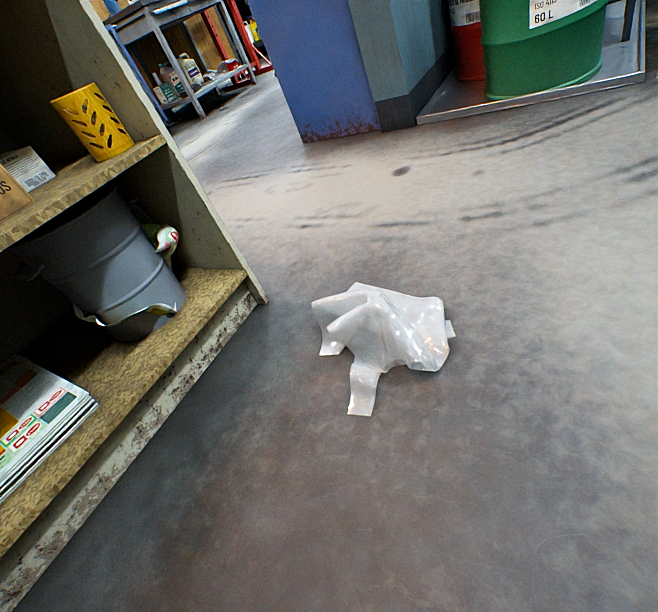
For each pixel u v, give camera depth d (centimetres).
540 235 86.3
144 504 70.0
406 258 96.9
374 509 55.9
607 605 41.2
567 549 45.4
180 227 95.2
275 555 55.9
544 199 95.4
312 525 57.2
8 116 94.4
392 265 96.8
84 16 63.5
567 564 44.4
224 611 52.9
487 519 50.2
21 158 75.9
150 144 73.1
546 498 49.7
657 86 116.6
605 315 66.1
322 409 72.0
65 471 65.6
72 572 65.1
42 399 77.5
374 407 68.5
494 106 144.2
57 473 65.9
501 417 59.4
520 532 48.0
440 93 178.1
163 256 92.2
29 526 64.6
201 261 102.3
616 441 51.7
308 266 109.7
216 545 59.9
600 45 133.8
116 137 73.1
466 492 53.4
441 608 45.3
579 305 69.3
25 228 58.2
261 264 119.8
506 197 101.5
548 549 45.9
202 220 89.0
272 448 69.4
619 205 84.7
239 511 62.7
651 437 50.8
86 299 80.2
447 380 67.4
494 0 128.2
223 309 95.0
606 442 52.0
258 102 324.3
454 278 85.7
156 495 70.5
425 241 99.5
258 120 272.9
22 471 66.6
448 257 91.7
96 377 83.3
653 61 129.4
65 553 68.2
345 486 59.8
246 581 54.7
